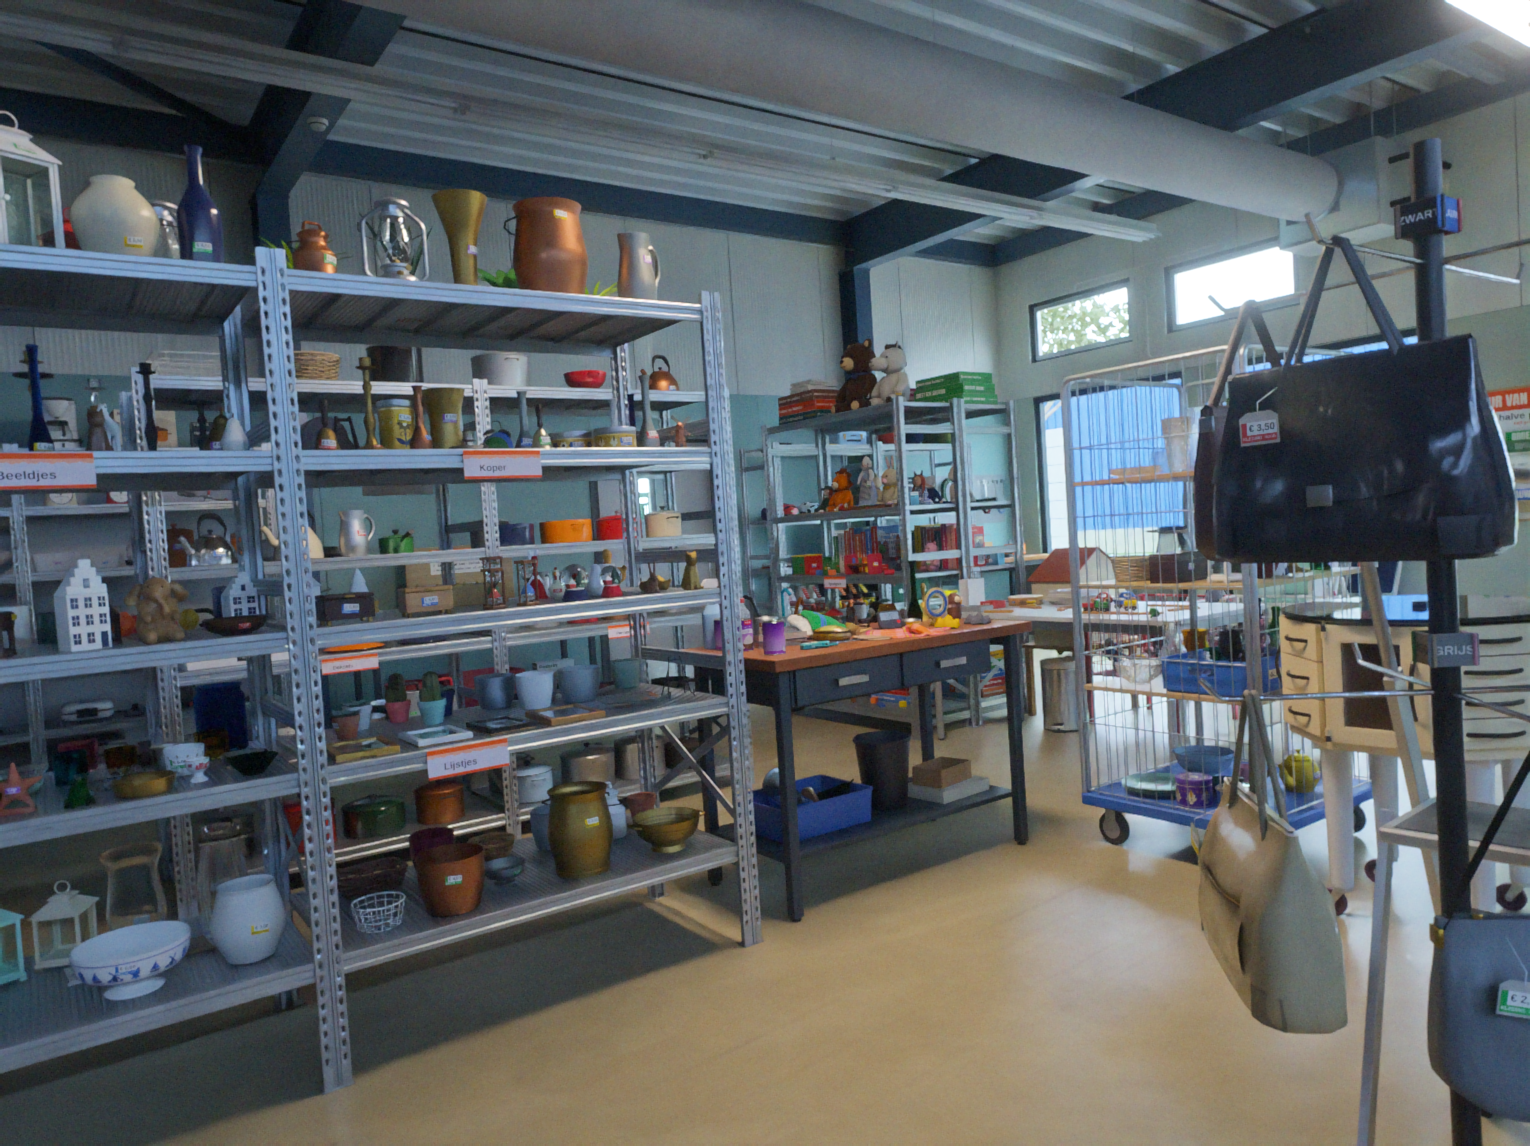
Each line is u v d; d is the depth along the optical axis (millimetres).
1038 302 10496
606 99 6829
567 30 3938
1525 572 7246
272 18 5422
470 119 5428
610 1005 2795
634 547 3602
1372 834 3792
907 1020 2601
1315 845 3712
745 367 9063
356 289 2494
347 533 4124
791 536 9254
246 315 2787
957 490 6202
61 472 2150
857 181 6780
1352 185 7158
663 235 8594
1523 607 2805
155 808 2248
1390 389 1065
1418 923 2989
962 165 8377
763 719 6932
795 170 6489
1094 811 4306
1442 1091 2152
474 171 7545
